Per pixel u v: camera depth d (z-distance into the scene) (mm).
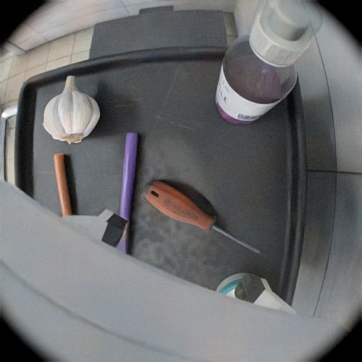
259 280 126
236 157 230
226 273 239
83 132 208
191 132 232
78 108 185
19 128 230
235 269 238
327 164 350
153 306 59
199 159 233
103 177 243
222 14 288
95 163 242
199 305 68
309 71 369
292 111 211
